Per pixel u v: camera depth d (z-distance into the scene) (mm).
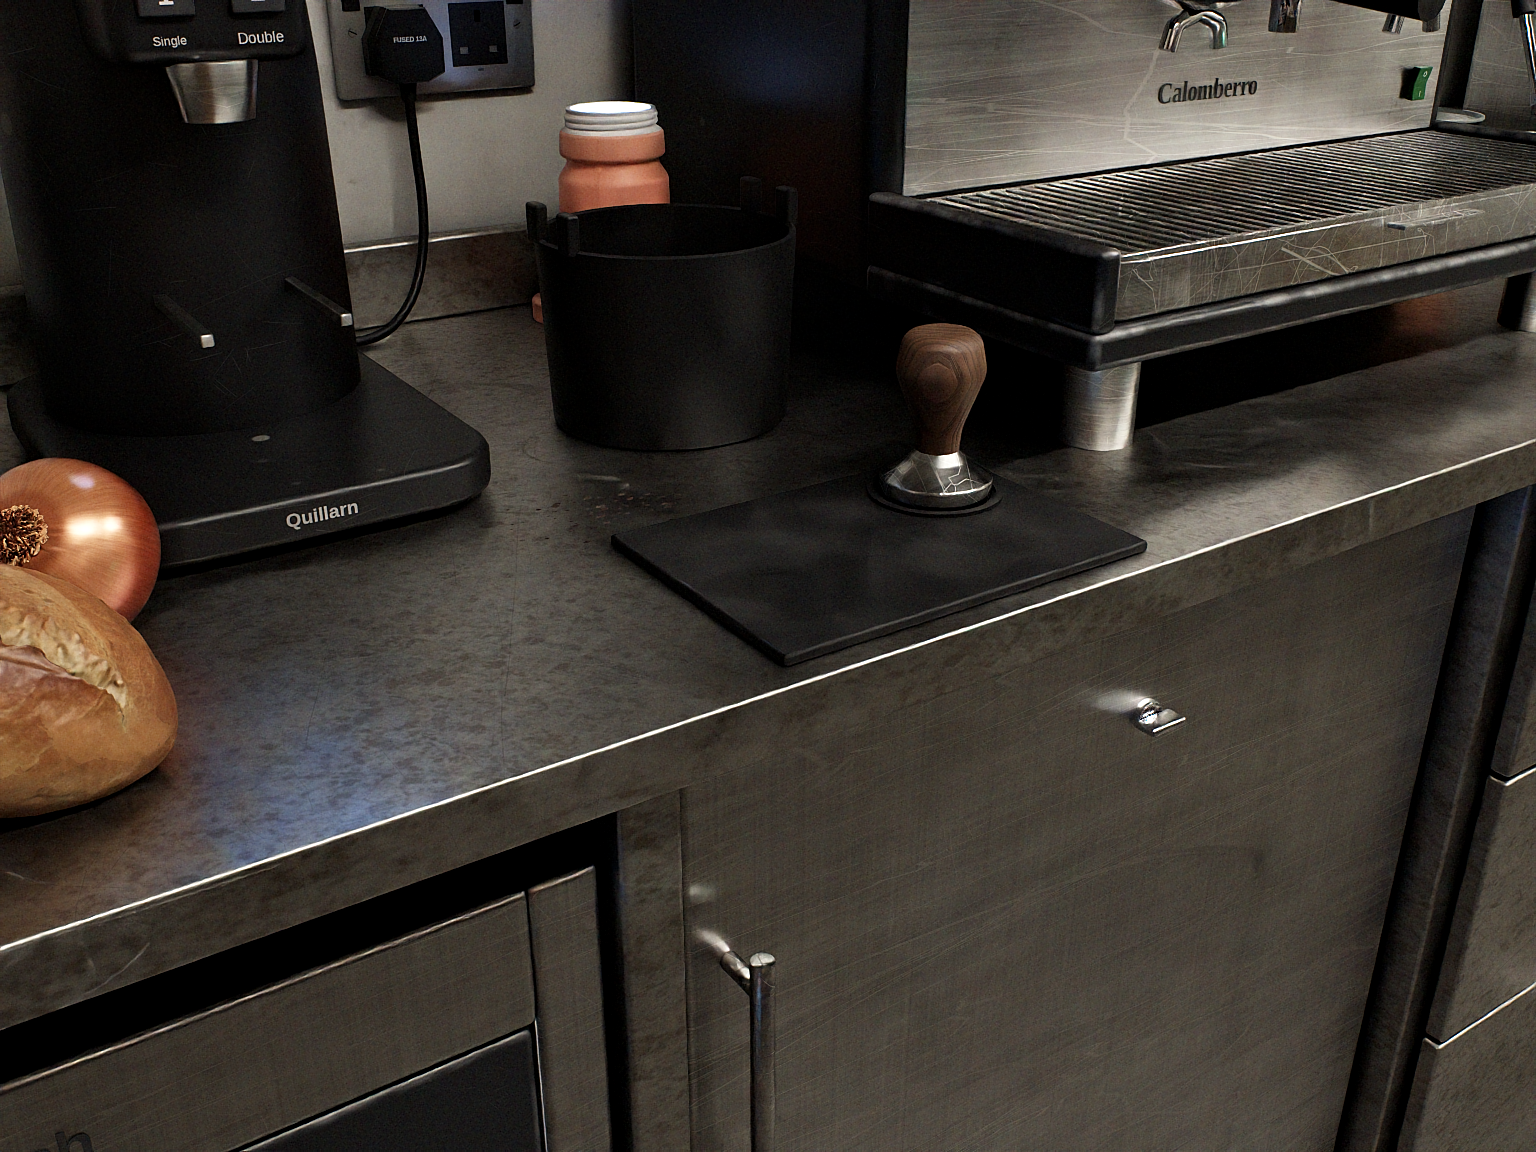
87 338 745
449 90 1041
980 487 734
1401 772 1013
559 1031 633
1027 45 890
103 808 507
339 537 719
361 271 1041
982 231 798
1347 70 1061
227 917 479
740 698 575
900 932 766
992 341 1030
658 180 963
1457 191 906
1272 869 960
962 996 817
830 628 617
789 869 701
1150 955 913
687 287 784
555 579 675
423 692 580
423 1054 595
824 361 986
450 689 582
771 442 842
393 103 1031
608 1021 665
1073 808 813
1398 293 878
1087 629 676
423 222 1036
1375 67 1077
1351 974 1081
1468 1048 1138
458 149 1069
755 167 965
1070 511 732
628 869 611
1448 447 833
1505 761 1004
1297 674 893
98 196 713
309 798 512
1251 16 987
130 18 636
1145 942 905
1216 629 828
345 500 701
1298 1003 1050
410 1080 601
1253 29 993
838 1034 767
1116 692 797
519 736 550
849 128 873
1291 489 775
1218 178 951
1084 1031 902
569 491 774
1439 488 805
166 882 469
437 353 1005
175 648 614
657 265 777
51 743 478
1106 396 815
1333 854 1000
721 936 692
